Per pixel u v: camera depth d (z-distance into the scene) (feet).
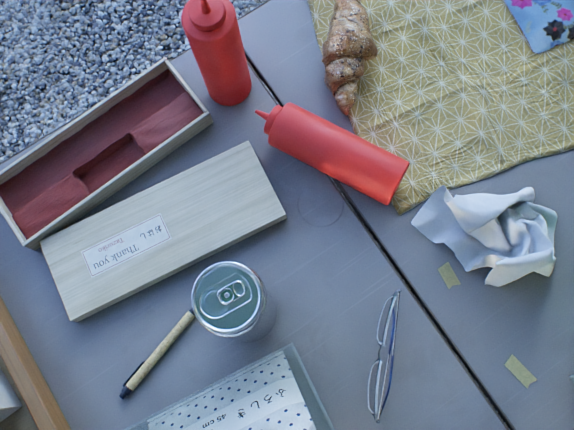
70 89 4.873
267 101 2.464
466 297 2.243
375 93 2.446
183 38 4.963
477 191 2.340
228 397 2.082
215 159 2.341
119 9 5.012
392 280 2.269
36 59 4.932
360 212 2.336
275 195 2.296
